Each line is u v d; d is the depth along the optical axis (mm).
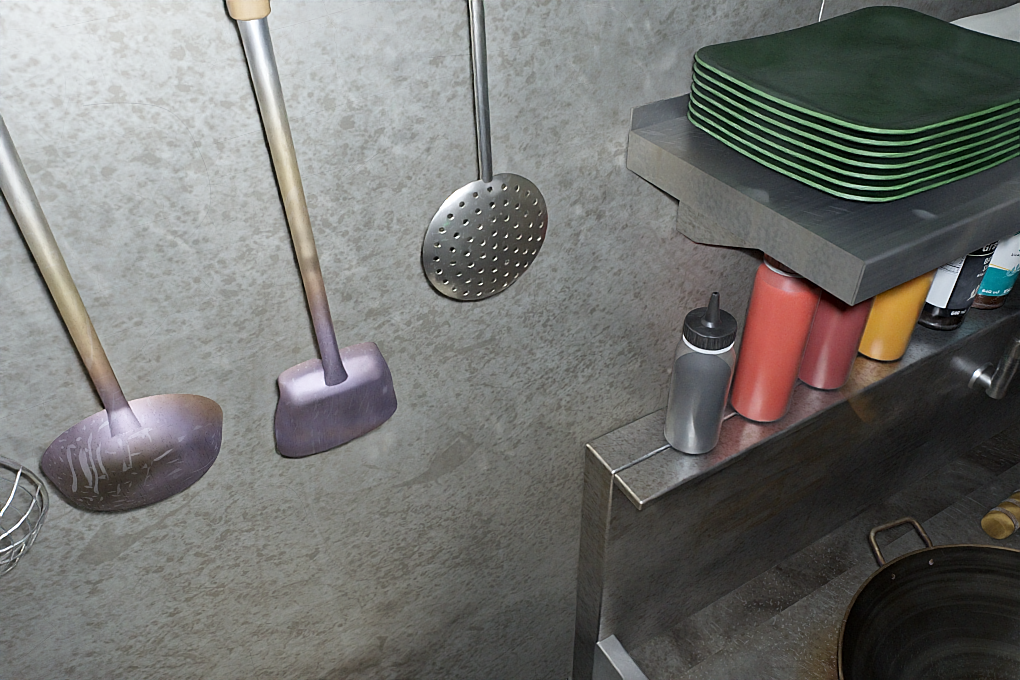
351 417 588
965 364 1198
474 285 580
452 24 537
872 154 501
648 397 908
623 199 712
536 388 796
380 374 563
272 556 733
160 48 454
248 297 571
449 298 670
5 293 484
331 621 833
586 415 865
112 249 502
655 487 833
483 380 749
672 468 854
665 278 805
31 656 651
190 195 509
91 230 489
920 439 1276
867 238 520
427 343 686
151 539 648
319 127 528
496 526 894
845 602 1136
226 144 503
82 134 457
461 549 883
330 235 578
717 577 1158
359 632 870
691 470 851
